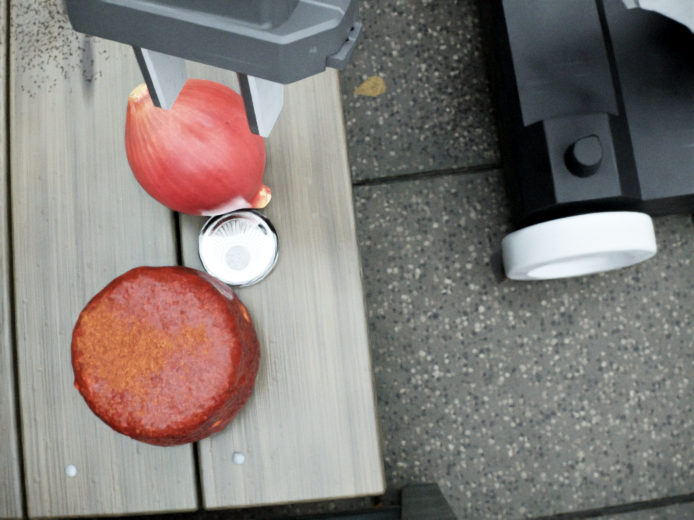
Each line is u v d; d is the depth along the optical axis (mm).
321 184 538
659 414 1266
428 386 1306
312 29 339
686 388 1271
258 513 1285
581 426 1273
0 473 515
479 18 1427
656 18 1225
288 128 548
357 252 528
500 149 1376
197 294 469
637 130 1191
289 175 541
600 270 1281
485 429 1285
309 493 499
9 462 516
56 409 521
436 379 1308
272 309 524
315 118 548
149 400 457
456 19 1430
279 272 529
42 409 522
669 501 1241
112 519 1300
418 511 867
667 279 1309
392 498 1274
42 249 544
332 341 517
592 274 1322
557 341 1304
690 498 1239
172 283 472
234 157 485
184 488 505
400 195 1374
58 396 523
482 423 1287
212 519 1289
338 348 516
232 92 501
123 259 538
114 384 461
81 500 508
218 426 488
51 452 516
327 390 511
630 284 1313
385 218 1368
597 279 1319
